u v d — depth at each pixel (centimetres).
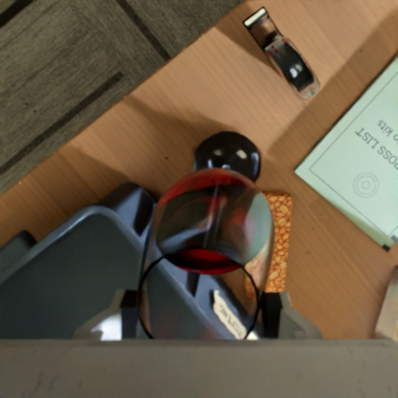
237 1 125.0
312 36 41.1
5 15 125.1
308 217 43.3
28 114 129.0
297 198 43.1
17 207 43.1
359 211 42.4
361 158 41.7
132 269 43.5
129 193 39.0
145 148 42.4
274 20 40.9
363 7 40.7
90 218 42.8
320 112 42.0
